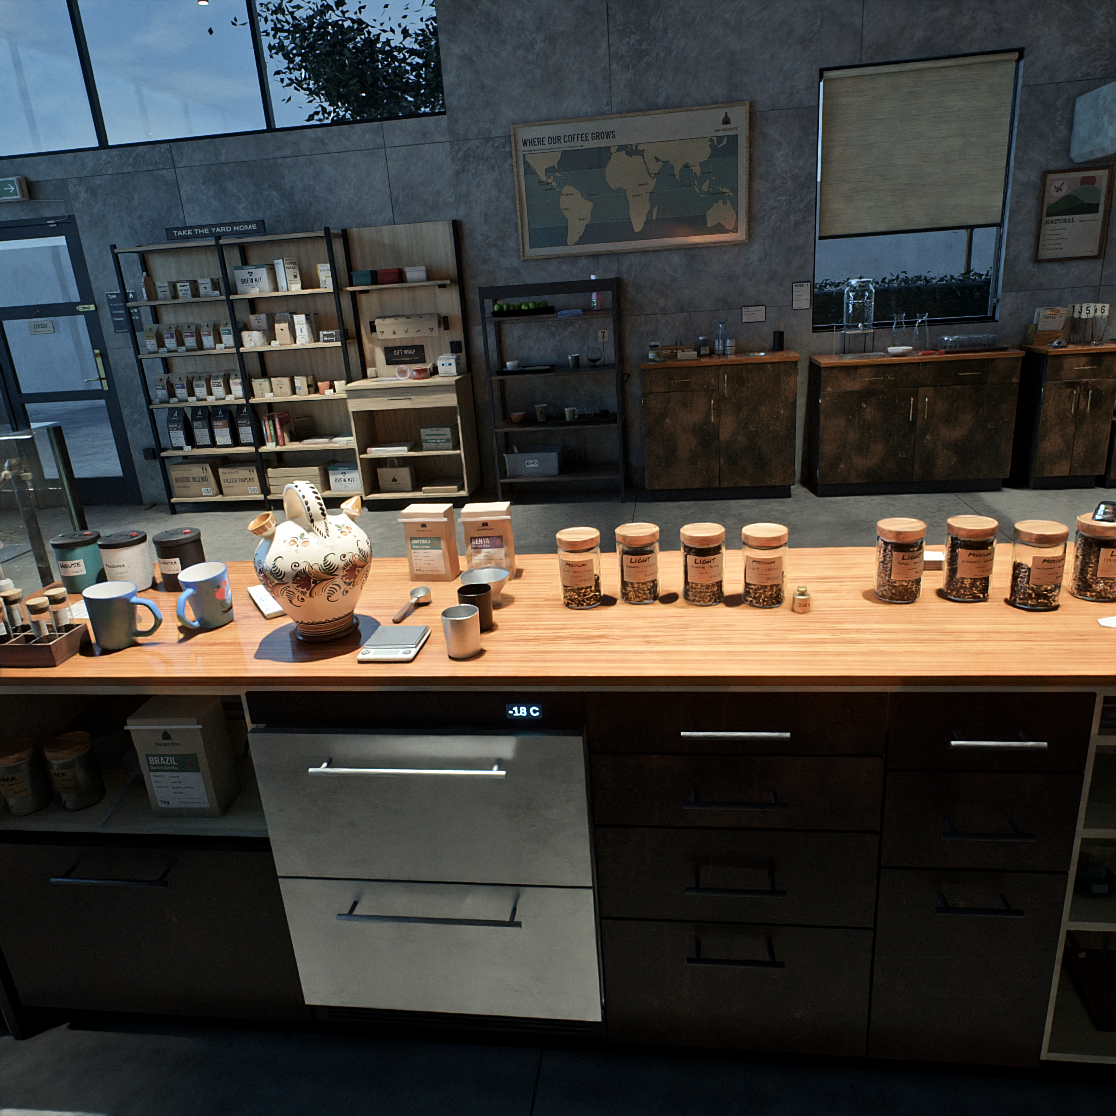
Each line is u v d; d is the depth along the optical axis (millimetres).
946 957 1411
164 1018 1793
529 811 1396
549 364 5863
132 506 6609
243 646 1502
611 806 1398
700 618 1484
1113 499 5011
